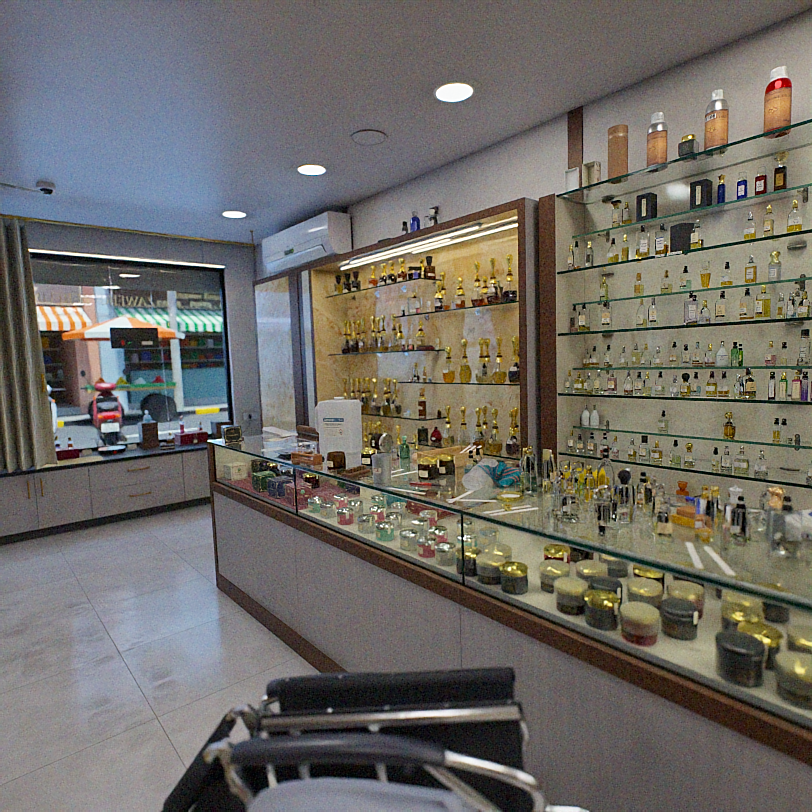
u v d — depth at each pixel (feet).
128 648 8.098
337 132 9.522
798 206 6.702
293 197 13.200
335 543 6.705
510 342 10.327
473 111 8.883
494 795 2.883
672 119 7.769
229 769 2.765
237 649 7.965
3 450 13.001
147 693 6.966
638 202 7.873
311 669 7.384
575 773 4.214
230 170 11.214
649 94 7.987
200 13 6.174
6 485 12.955
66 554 12.307
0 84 7.555
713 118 6.668
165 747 5.968
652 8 6.360
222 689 6.998
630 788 3.855
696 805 3.497
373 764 2.905
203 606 9.421
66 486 13.767
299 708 3.122
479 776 2.870
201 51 6.923
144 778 5.529
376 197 13.176
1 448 12.907
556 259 8.479
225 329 18.236
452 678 3.045
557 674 4.267
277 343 15.565
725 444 7.577
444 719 2.748
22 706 6.784
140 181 11.695
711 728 3.382
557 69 7.656
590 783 4.114
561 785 4.329
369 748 2.653
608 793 3.999
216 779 3.005
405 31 6.645
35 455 12.736
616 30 6.772
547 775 4.432
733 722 3.263
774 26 6.749
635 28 6.744
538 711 4.448
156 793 5.329
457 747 2.856
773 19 6.654
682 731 3.527
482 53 7.186
